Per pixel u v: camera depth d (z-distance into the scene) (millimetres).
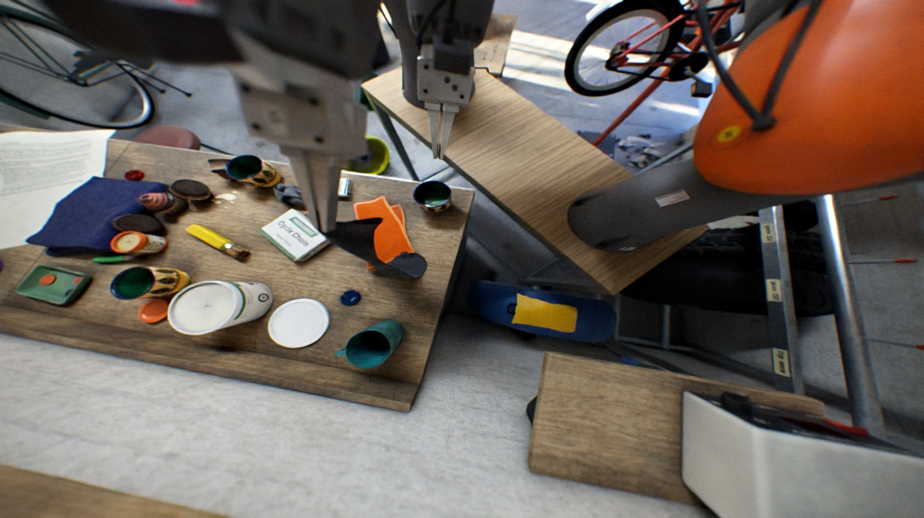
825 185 197
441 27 239
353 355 373
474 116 657
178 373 369
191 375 369
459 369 558
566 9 2011
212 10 95
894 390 635
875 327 689
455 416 372
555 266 1378
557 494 260
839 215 530
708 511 270
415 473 258
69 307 474
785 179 201
